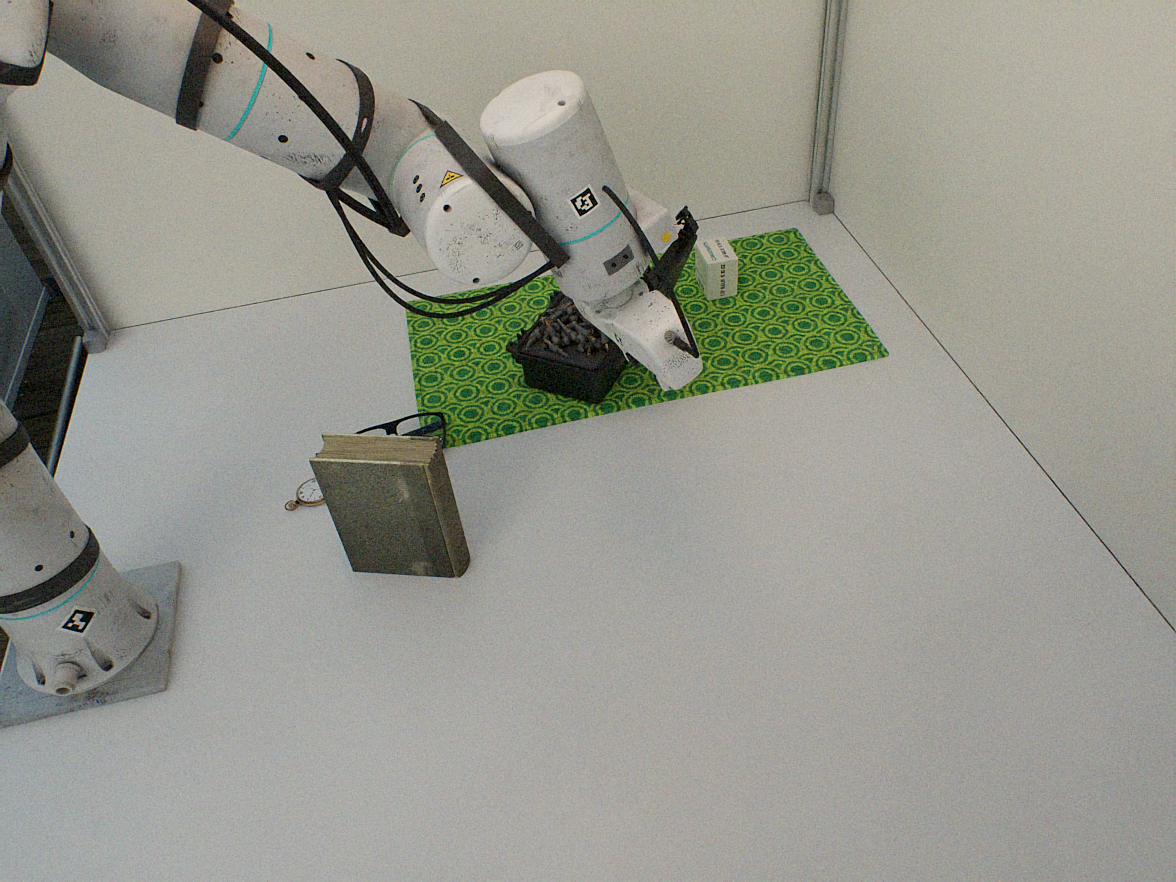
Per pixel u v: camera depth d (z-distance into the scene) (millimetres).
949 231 1320
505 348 1480
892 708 990
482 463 1304
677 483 1248
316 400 1431
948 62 1235
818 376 1380
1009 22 1094
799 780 942
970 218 1261
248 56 753
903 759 949
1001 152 1162
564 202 824
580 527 1206
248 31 756
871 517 1180
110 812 975
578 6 1420
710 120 1590
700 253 1511
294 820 954
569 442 1321
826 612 1083
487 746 996
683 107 1565
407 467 1032
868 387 1354
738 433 1307
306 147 806
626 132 1572
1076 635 1036
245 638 1121
